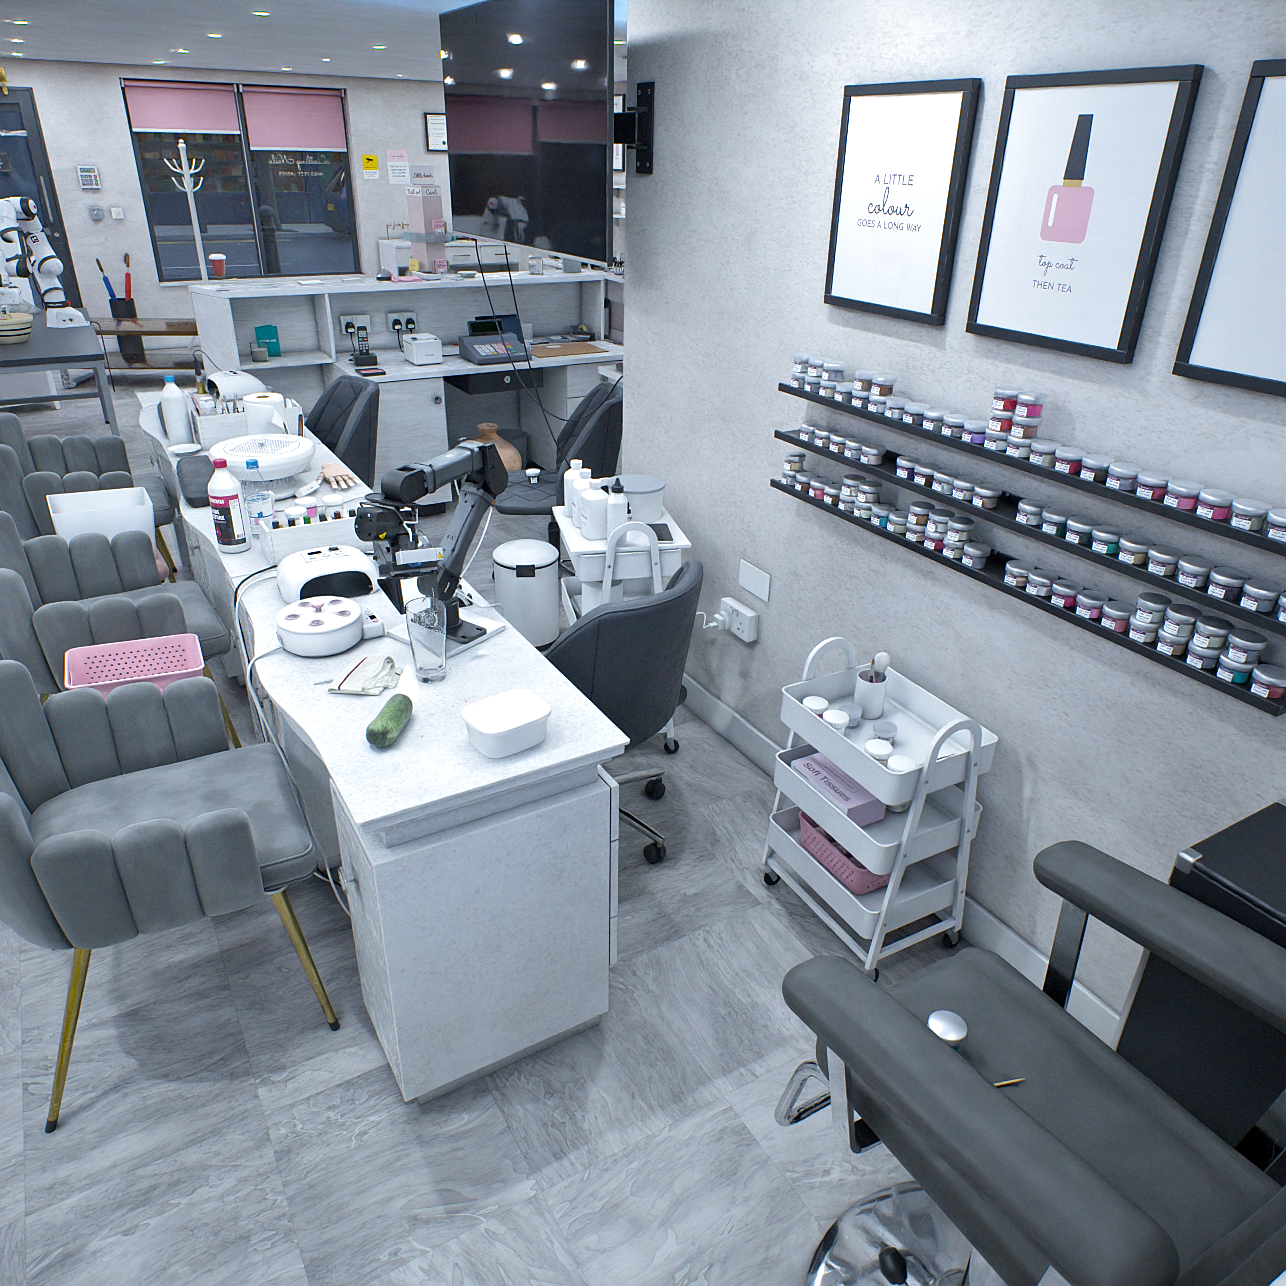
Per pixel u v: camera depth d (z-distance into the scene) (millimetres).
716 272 2712
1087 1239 913
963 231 1967
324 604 2120
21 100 7762
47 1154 1844
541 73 2833
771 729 2969
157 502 3774
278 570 2327
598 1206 1775
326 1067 2031
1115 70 1604
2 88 7670
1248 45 1453
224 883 1820
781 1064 2060
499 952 1862
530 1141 1889
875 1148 1890
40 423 6551
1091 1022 2103
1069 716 1998
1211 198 1544
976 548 2012
